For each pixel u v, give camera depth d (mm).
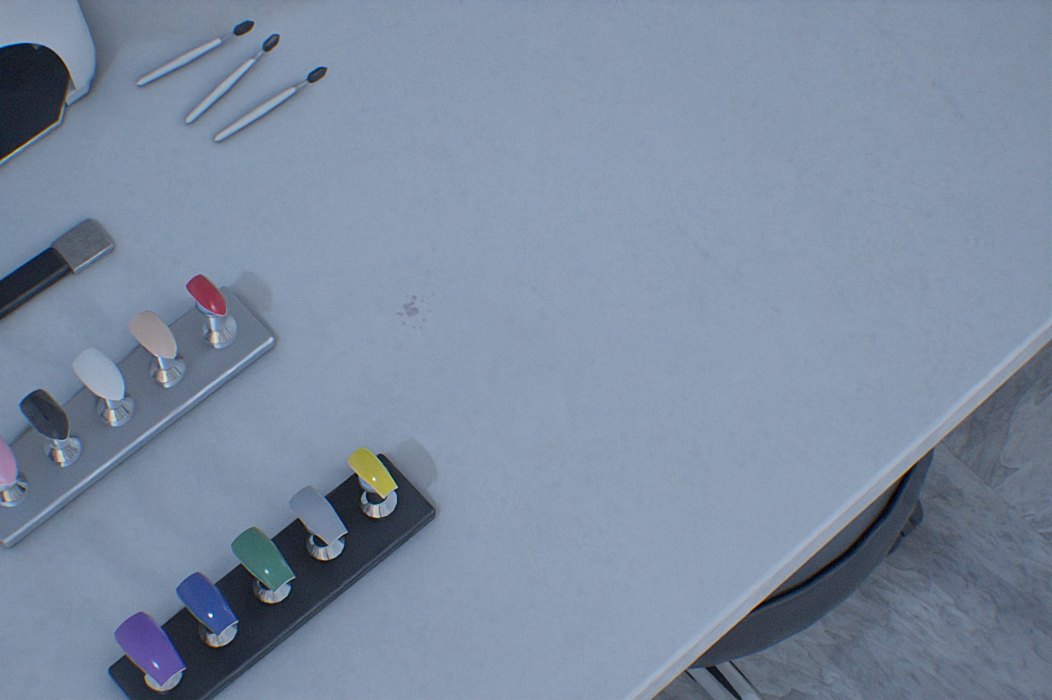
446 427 772
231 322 778
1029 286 800
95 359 741
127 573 744
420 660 728
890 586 1543
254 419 773
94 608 737
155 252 809
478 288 800
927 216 816
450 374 782
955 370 782
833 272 803
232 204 819
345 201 819
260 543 705
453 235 812
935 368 783
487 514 755
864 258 806
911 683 1506
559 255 807
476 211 817
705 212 816
